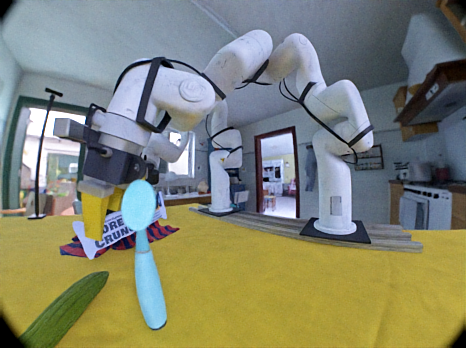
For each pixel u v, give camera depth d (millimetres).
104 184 134
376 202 1611
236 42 223
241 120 3277
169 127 2551
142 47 1090
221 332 104
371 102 1682
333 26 878
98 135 145
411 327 52
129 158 154
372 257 197
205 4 763
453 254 101
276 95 2203
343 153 323
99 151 113
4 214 564
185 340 90
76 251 194
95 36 785
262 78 383
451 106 530
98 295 118
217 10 835
